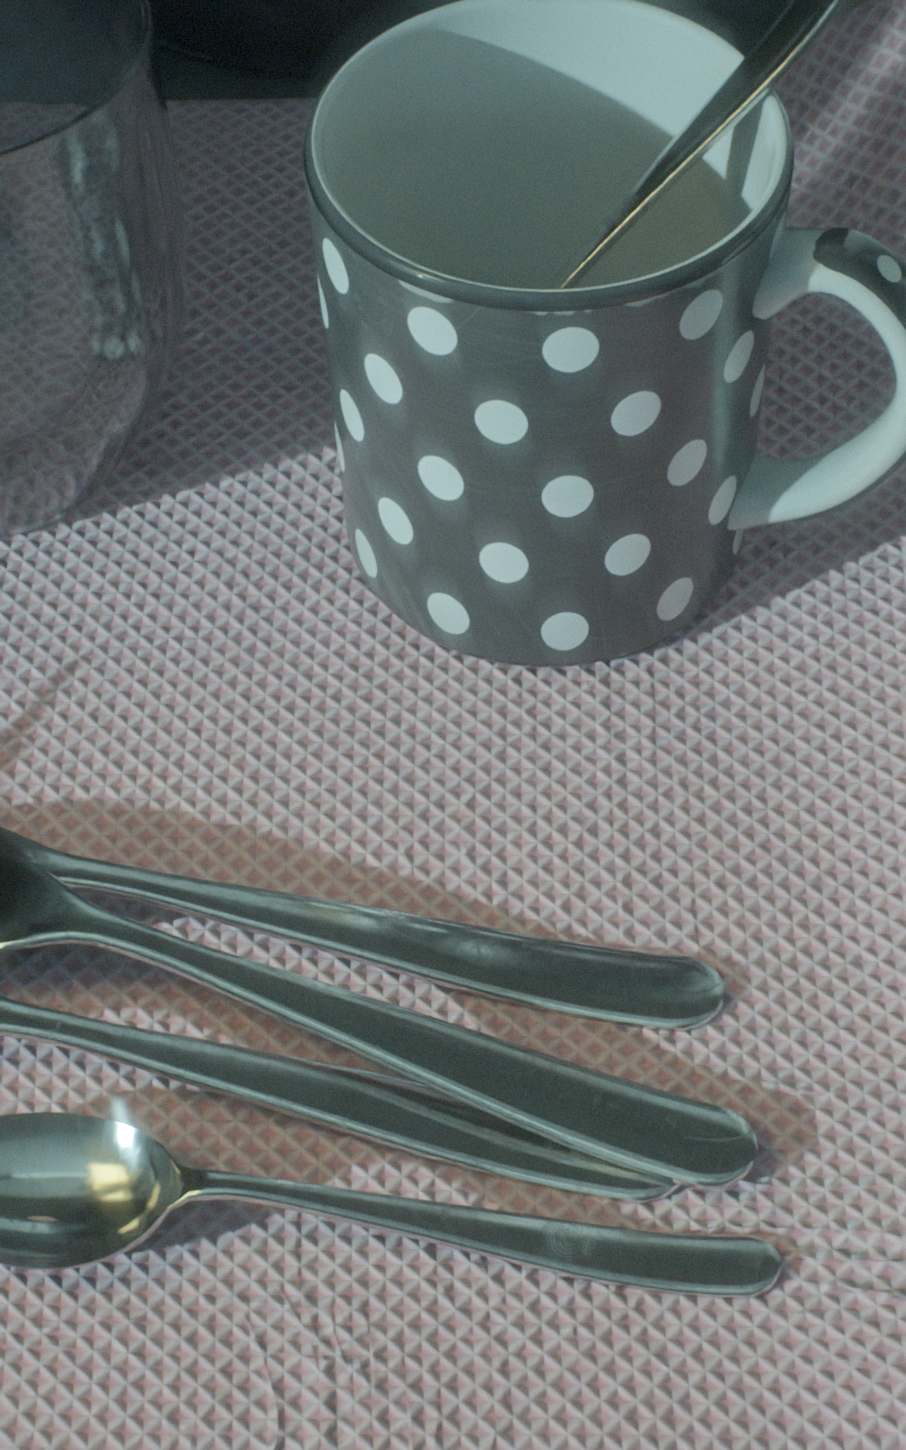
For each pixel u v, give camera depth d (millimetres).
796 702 567
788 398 623
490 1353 477
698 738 562
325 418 623
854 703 565
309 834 548
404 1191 498
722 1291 482
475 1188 498
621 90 576
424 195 585
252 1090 503
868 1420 464
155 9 707
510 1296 484
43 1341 480
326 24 694
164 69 710
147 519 605
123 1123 508
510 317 513
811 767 556
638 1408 469
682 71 566
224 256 658
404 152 576
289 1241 492
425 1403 471
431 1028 508
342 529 602
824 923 532
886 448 548
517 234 599
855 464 555
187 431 622
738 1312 481
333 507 606
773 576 590
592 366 520
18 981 528
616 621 565
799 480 565
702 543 565
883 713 562
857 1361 472
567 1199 496
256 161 680
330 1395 472
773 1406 469
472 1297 484
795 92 671
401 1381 473
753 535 598
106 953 532
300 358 635
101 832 550
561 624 563
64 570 595
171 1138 506
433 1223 484
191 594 590
